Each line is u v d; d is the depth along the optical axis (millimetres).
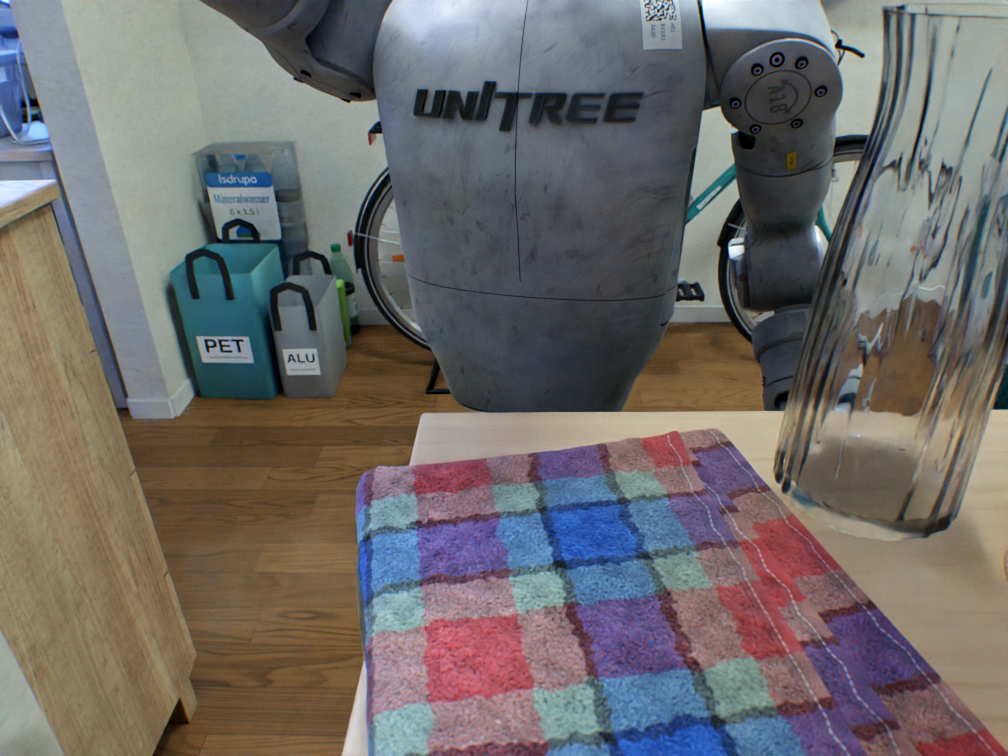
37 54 1695
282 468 1939
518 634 260
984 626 278
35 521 876
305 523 1747
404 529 310
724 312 2623
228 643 1442
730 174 2062
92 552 991
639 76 424
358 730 247
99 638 1004
